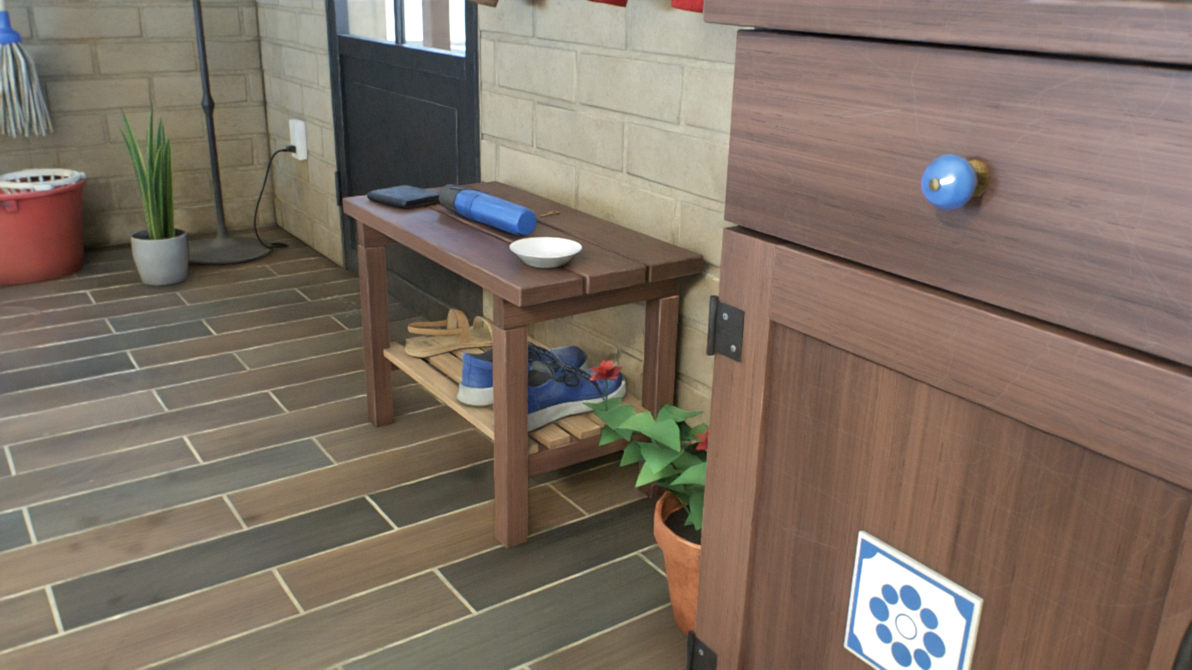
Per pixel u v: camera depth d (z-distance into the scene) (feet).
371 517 5.423
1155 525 1.953
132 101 10.115
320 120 9.585
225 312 8.516
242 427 6.428
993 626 2.318
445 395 5.664
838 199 2.433
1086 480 2.056
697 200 5.208
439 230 5.457
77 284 9.146
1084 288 1.955
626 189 5.692
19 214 8.856
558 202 6.317
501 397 4.893
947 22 2.031
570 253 4.920
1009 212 2.059
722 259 2.828
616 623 4.593
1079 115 1.900
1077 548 2.102
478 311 7.536
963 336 2.207
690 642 3.279
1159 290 1.836
